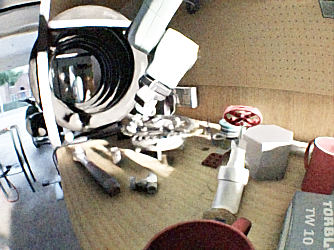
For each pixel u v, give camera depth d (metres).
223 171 0.204
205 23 0.551
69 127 0.582
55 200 1.228
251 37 0.430
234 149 0.221
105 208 0.233
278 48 0.369
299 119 0.375
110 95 0.914
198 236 0.111
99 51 0.979
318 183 0.151
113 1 0.814
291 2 0.274
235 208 0.175
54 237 0.776
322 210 0.095
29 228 0.758
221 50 0.534
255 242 0.136
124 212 0.226
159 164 0.377
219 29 0.513
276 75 0.399
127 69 0.899
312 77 0.303
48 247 0.654
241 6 0.415
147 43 0.275
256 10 0.380
